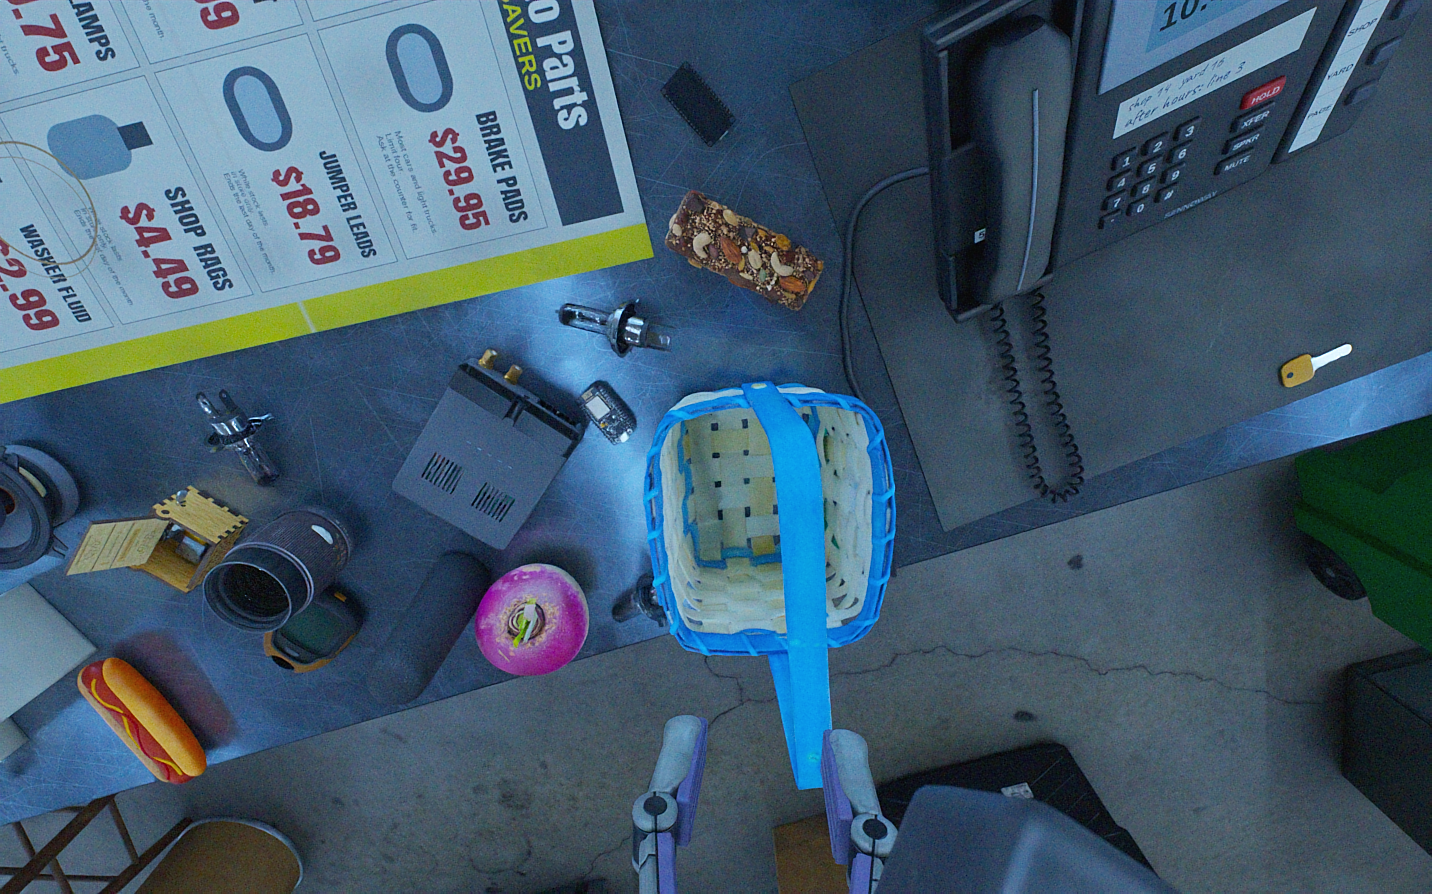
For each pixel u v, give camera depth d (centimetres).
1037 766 188.3
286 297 45.4
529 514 49.8
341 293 45.3
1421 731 167.2
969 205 36.2
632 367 47.9
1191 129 35.2
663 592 40.8
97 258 44.0
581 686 186.7
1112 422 49.5
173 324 46.1
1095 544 169.7
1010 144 30.4
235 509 52.1
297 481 51.2
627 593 55.5
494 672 58.7
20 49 39.2
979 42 29.4
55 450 50.1
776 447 26.6
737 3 39.2
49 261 44.1
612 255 44.6
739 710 190.6
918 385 48.2
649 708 190.1
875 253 44.6
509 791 202.7
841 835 16.2
